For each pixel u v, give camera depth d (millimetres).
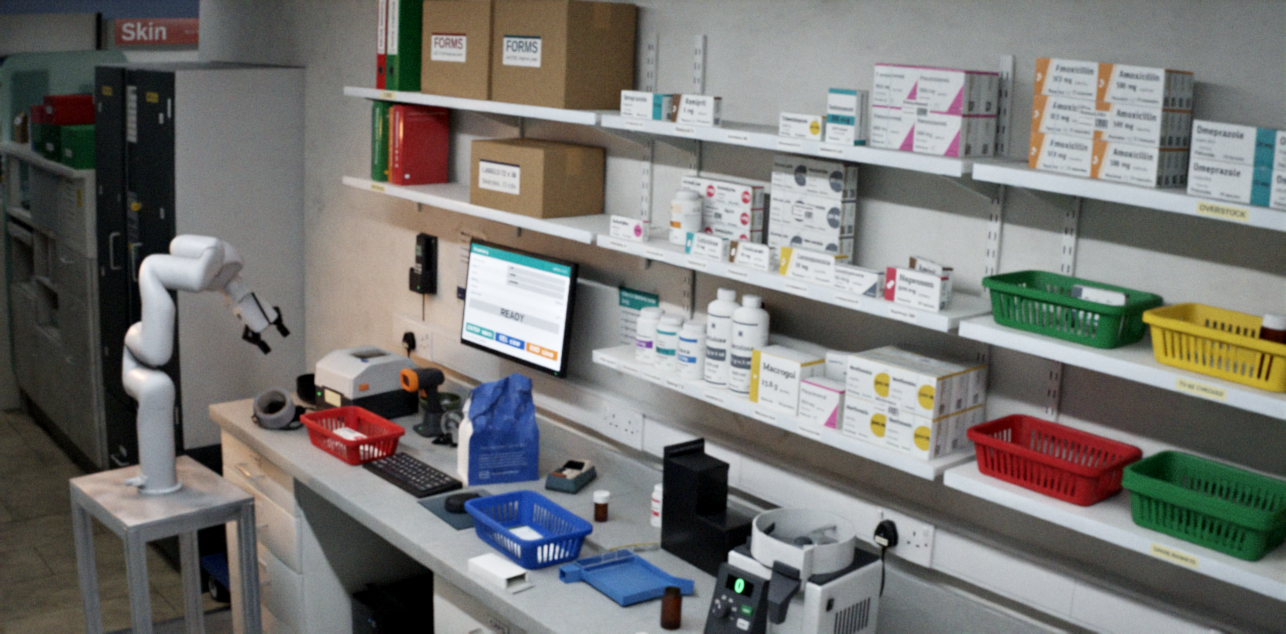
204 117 4127
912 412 2216
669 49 2903
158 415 3116
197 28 9676
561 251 3295
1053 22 2138
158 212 4211
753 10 2688
